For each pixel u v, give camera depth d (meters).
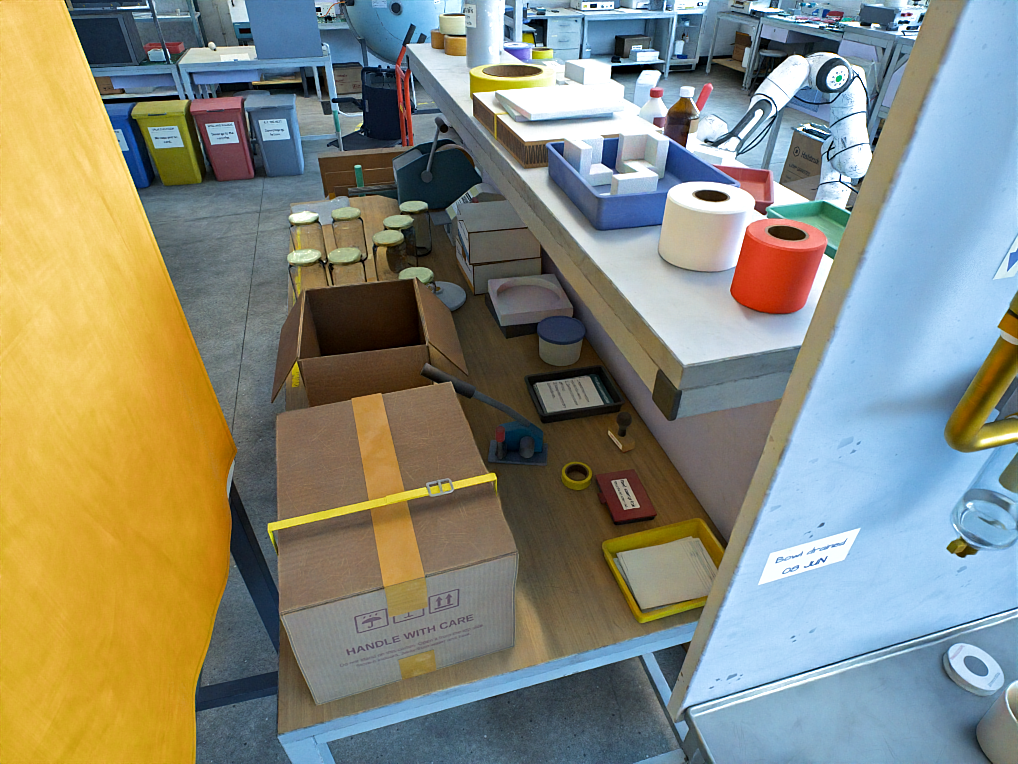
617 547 0.986
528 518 1.051
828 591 0.555
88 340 0.546
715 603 0.525
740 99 6.862
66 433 0.500
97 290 0.570
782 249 0.593
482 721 1.540
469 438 0.886
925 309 0.351
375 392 1.114
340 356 1.091
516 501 1.081
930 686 0.669
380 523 0.760
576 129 1.033
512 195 1.040
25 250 0.473
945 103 0.270
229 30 6.800
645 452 1.181
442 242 1.947
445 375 1.086
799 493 0.438
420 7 4.793
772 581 0.512
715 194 0.719
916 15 3.300
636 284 0.688
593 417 1.264
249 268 3.532
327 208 2.174
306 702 0.804
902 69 3.236
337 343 1.382
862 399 0.389
